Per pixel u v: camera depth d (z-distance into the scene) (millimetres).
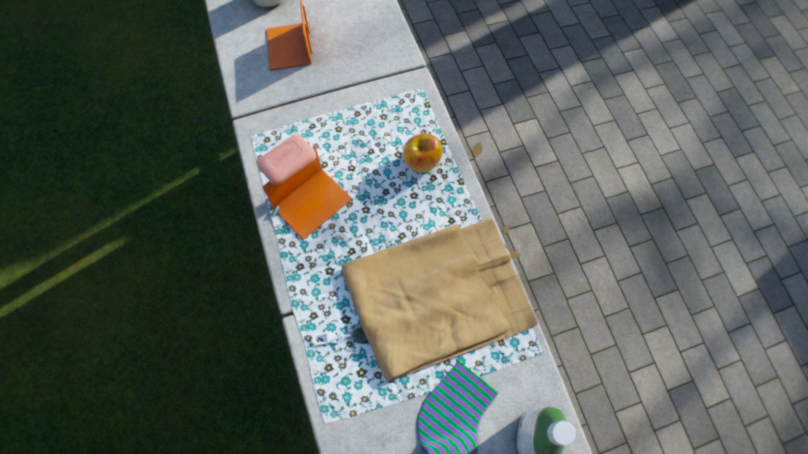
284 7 1158
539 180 1922
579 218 1867
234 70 1095
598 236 1845
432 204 984
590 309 1752
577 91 2065
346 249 951
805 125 2025
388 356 865
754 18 2228
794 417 1619
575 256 1818
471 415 849
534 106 2037
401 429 844
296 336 897
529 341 894
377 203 983
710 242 1838
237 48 1116
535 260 1813
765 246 1834
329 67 1096
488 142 1977
